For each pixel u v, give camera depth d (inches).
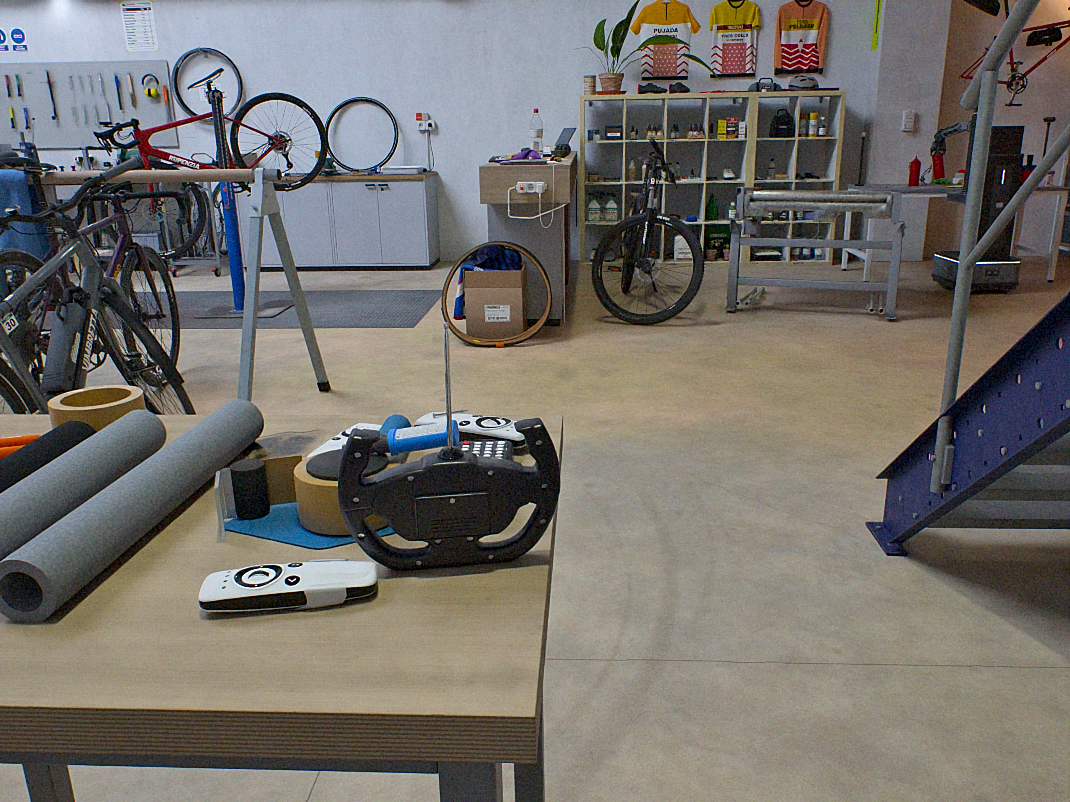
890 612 89.24
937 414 149.30
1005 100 305.91
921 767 67.75
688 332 211.46
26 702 22.32
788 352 191.42
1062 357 66.80
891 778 66.67
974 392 80.50
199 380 177.31
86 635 25.27
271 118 320.71
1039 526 93.62
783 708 74.86
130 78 317.04
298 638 24.94
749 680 78.71
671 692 77.22
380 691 22.52
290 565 27.33
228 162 230.66
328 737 21.98
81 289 118.58
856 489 119.32
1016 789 65.37
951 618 87.98
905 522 99.97
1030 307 233.21
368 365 186.52
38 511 30.23
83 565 27.01
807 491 118.93
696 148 316.08
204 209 243.86
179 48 315.10
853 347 194.75
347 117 319.20
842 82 306.93
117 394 43.14
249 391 129.49
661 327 217.18
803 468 126.89
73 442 36.25
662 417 150.11
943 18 289.25
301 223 307.27
